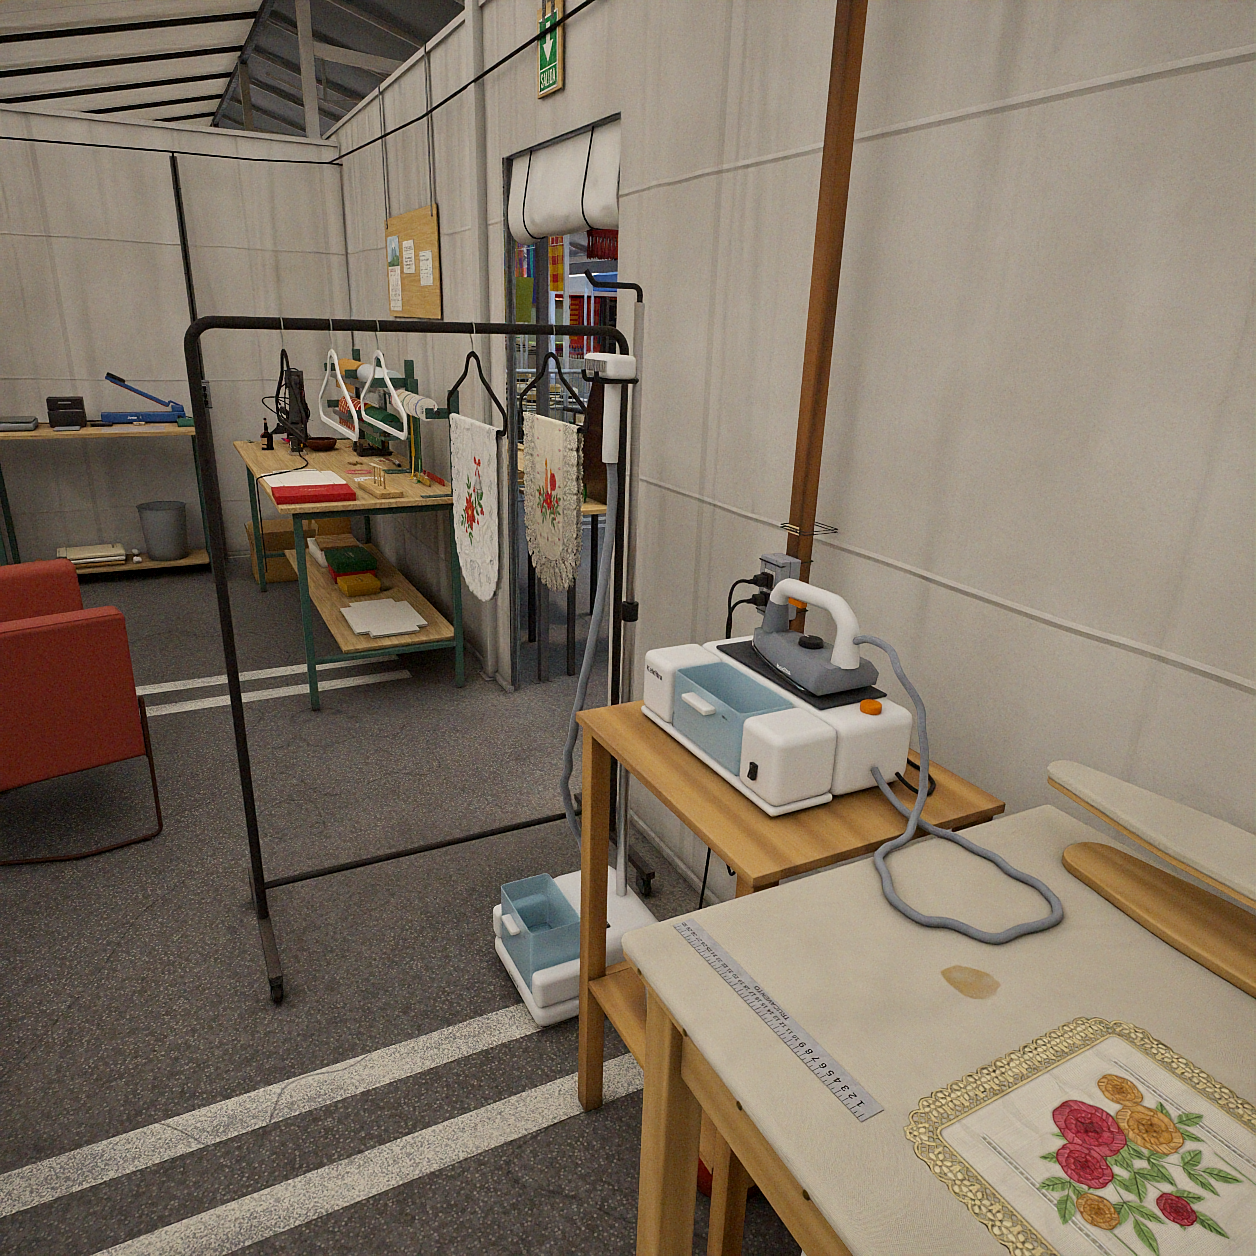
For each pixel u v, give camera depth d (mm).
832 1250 812
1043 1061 877
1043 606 1463
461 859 2743
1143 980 992
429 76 3868
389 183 4669
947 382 1580
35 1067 1961
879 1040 897
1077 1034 912
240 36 8297
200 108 11227
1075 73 1303
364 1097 1908
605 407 1838
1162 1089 850
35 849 2735
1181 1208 736
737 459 2182
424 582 5099
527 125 3025
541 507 2367
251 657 4272
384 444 4645
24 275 5042
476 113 3343
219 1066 1975
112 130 5017
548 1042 2065
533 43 2894
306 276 5674
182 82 9445
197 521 5829
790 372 1957
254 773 3213
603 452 1869
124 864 2673
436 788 3147
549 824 2945
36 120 4860
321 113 10091
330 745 3435
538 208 3008
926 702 1726
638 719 1596
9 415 5209
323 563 4900
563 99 2762
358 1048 2033
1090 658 1397
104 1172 1729
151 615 4805
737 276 2087
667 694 1516
